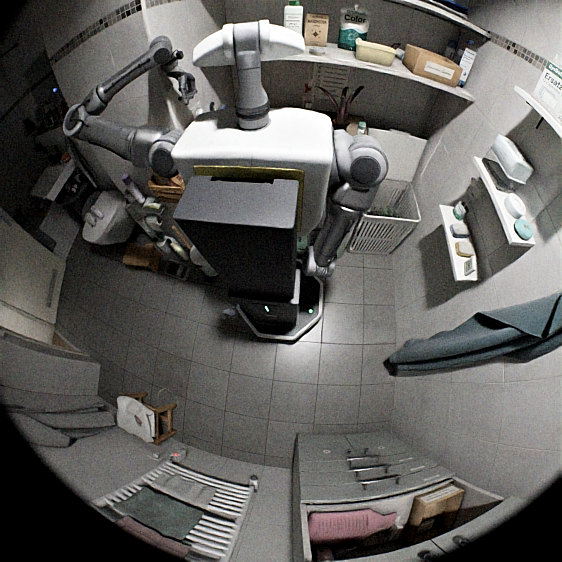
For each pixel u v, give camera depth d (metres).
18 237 0.709
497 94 0.581
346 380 1.223
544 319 0.293
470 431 0.416
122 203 1.408
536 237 0.438
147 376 1.061
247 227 0.317
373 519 0.195
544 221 0.407
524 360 0.357
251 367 1.239
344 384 1.206
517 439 0.200
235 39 0.237
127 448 0.449
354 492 0.331
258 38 0.245
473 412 0.463
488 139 0.688
